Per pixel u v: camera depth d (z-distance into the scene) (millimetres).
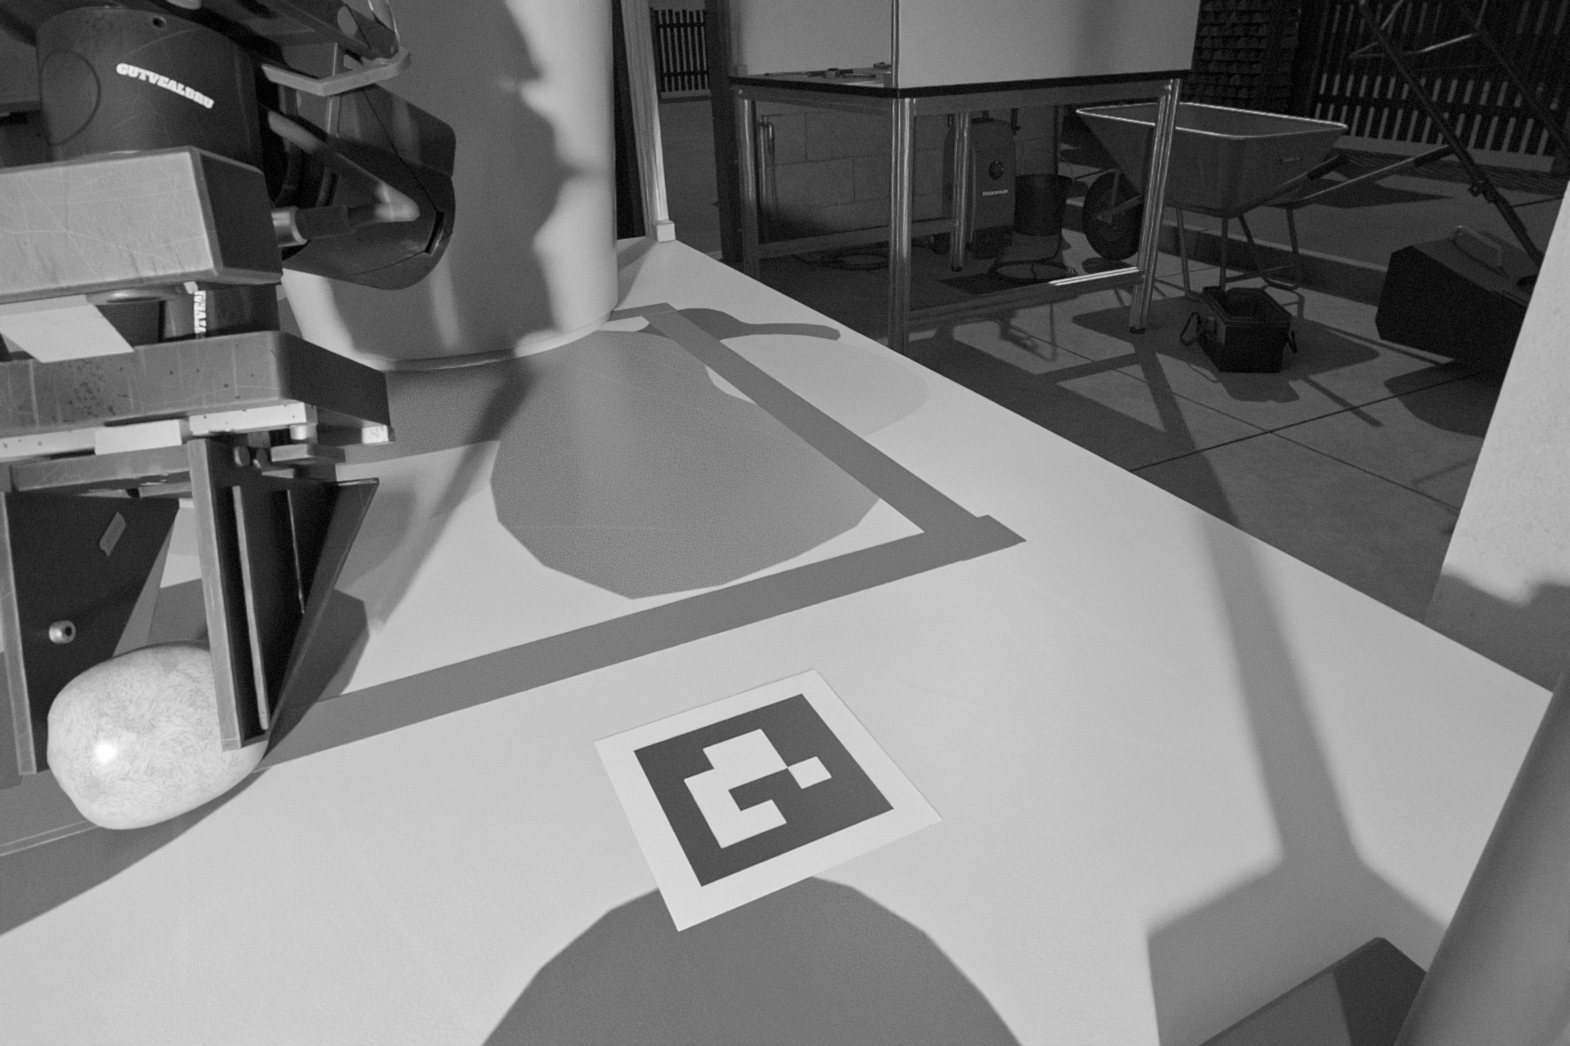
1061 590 335
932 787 252
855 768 259
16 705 233
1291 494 2115
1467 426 2415
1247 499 2102
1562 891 121
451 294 558
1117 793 248
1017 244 4497
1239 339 2773
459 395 541
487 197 539
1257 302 3023
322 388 259
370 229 323
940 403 501
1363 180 3251
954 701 284
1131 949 206
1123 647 304
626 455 456
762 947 210
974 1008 195
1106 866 226
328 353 265
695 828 242
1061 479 415
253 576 254
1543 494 382
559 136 555
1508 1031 133
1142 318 3164
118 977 208
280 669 258
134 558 281
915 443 455
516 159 539
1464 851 225
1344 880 220
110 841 244
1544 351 369
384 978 206
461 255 548
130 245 189
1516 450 387
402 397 541
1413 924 208
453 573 362
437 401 533
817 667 301
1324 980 184
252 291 271
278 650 262
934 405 499
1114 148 3657
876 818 243
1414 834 231
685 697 290
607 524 393
